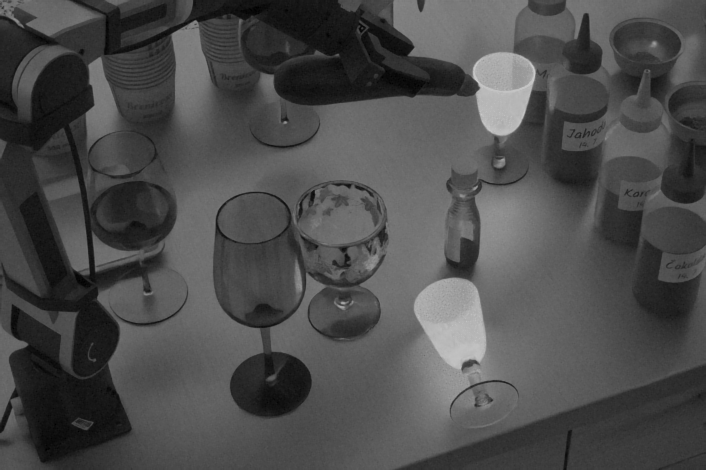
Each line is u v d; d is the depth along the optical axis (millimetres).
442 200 1608
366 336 1471
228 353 1459
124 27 1185
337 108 1722
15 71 1104
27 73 1094
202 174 1646
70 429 1377
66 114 1131
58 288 1255
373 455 1367
